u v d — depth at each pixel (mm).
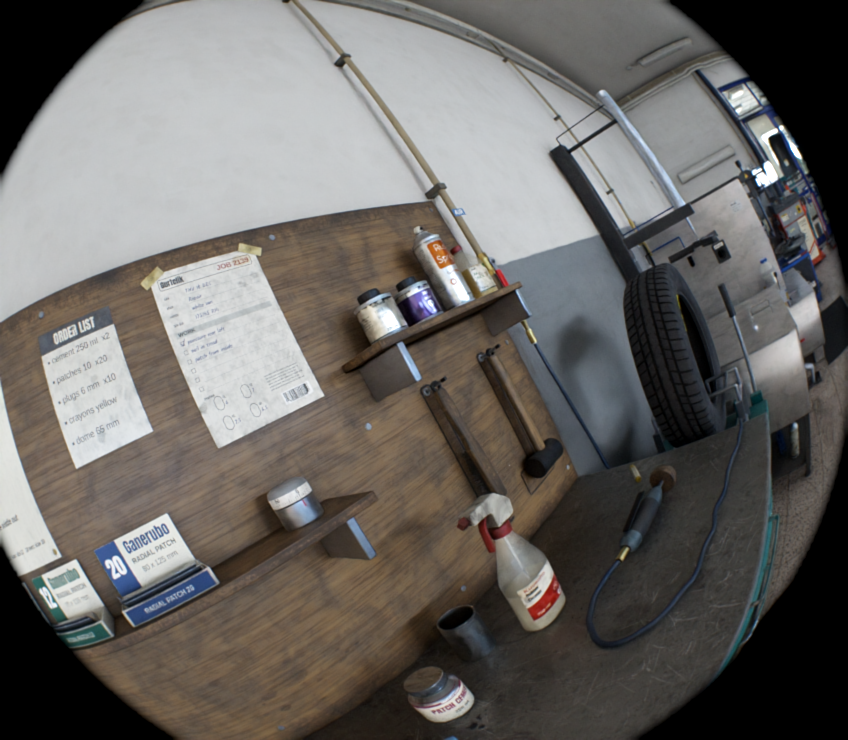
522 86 2413
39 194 488
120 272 571
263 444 643
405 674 602
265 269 751
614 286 1844
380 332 757
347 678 554
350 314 833
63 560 359
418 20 1836
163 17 785
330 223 882
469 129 1536
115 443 493
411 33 1727
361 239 919
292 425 685
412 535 742
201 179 754
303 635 552
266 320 718
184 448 562
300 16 1218
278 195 862
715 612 330
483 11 2216
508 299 1007
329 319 800
